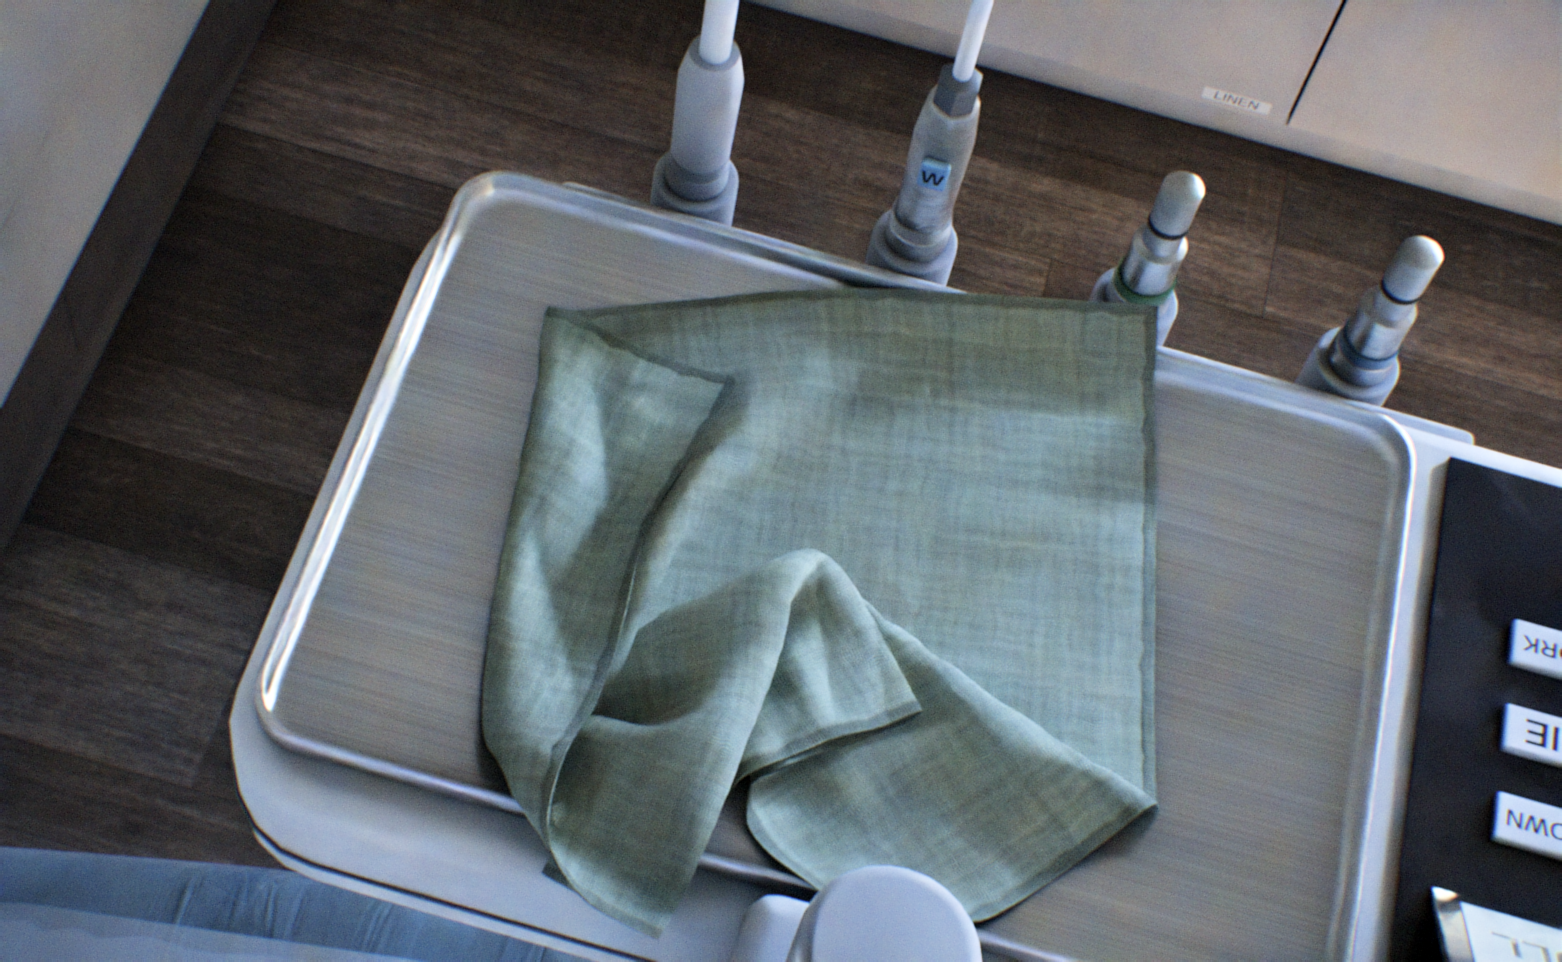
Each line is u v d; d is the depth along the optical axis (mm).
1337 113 2129
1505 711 835
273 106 2170
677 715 775
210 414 1999
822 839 782
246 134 2150
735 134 2216
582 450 841
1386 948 791
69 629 1885
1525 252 2254
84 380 1997
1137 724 818
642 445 850
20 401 1887
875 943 649
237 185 2121
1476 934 778
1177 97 2262
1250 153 2277
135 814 1814
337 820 777
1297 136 2265
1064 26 2124
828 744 789
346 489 825
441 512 830
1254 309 2182
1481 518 879
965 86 851
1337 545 866
